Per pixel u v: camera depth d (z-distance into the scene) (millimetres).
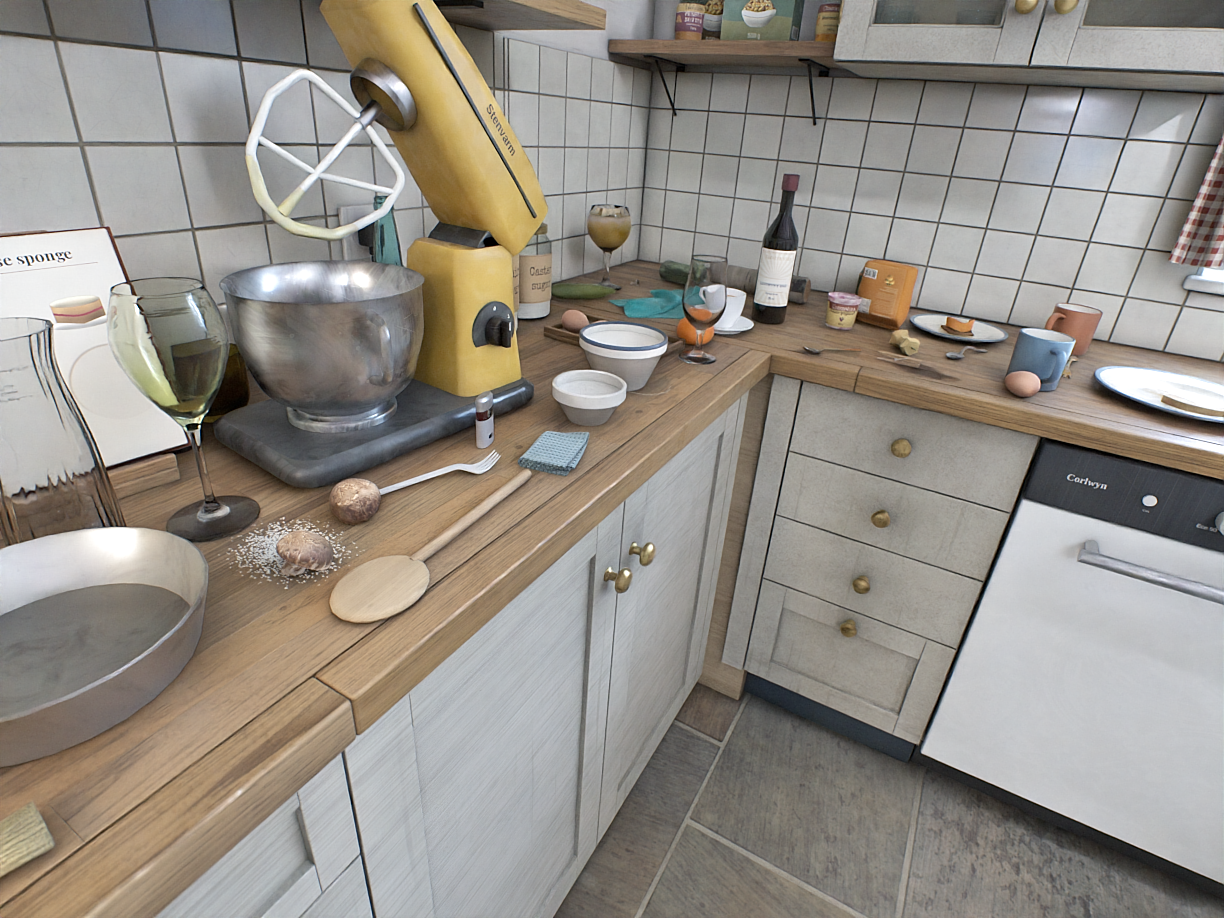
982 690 1240
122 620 480
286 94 892
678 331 1208
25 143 667
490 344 851
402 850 583
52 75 669
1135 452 972
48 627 469
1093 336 1447
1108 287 1402
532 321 1287
